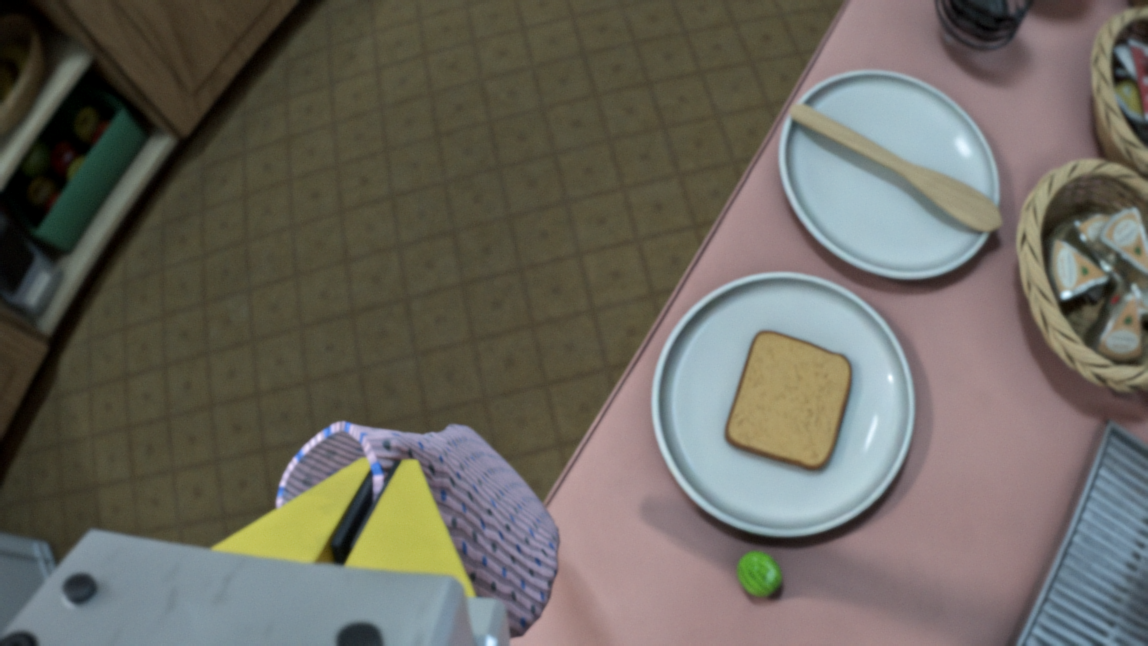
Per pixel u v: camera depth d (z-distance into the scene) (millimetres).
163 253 1412
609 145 1398
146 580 96
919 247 492
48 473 1284
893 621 428
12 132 1068
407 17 1539
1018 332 477
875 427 457
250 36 1403
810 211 500
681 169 1372
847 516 433
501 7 1524
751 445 453
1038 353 471
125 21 1099
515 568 227
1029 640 401
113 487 1266
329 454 192
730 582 445
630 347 1277
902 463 458
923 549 440
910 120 524
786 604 438
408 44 1514
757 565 424
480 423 1257
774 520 441
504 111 1440
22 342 1194
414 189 1402
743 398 462
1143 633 389
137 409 1311
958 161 510
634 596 448
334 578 100
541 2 1520
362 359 1307
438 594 98
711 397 474
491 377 1280
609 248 1335
